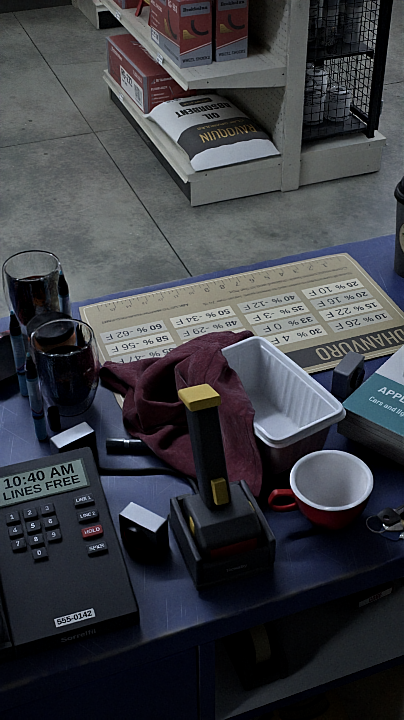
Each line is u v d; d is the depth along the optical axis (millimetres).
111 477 1106
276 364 1176
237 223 3597
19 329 1160
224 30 3452
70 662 905
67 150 4132
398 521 1039
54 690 914
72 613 917
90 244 3483
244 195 3755
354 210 3670
